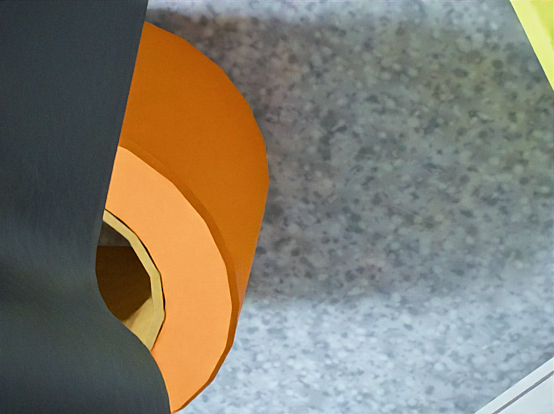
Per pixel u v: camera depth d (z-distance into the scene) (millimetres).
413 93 187
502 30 180
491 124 188
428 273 205
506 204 196
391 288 207
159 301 165
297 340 216
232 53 187
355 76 187
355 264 206
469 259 202
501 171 193
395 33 182
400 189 197
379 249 203
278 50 186
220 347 168
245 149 181
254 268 209
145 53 175
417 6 179
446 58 183
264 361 219
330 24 183
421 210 198
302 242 205
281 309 213
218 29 185
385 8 180
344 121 191
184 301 164
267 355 219
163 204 156
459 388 218
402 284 207
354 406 223
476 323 209
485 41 181
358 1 180
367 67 186
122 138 153
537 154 190
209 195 160
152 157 154
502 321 208
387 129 191
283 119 192
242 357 220
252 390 224
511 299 206
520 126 188
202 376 171
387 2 180
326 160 195
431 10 179
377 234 202
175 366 171
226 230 162
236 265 163
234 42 186
